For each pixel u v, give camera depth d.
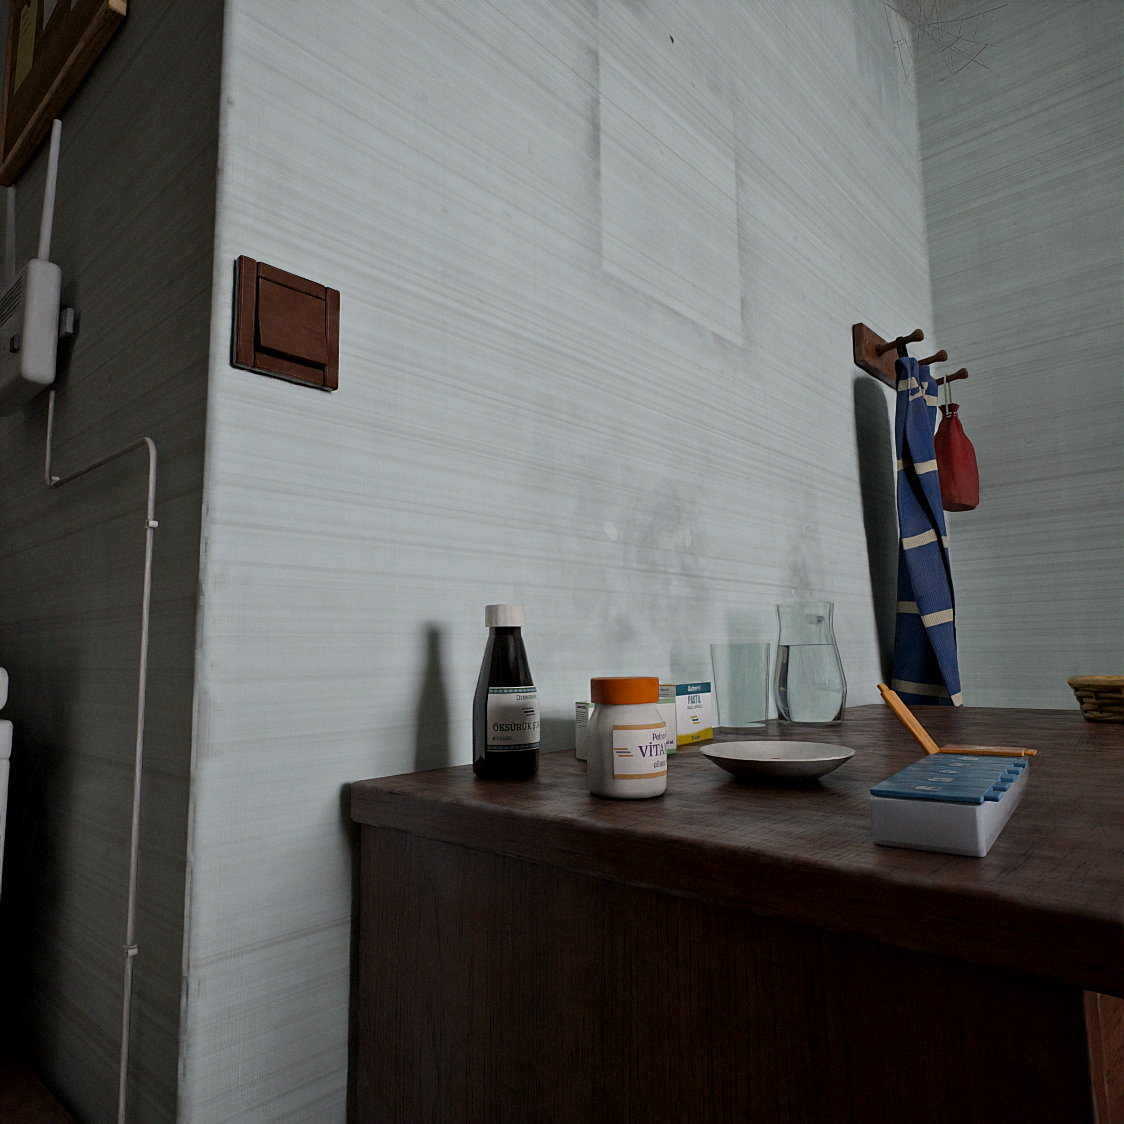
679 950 0.399
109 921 0.597
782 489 1.193
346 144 0.654
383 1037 0.553
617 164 0.943
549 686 0.774
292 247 0.607
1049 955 0.284
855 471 1.418
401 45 0.708
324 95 0.642
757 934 0.371
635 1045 0.412
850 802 0.474
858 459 1.434
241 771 0.541
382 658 0.634
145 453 0.625
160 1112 0.513
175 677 0.551
